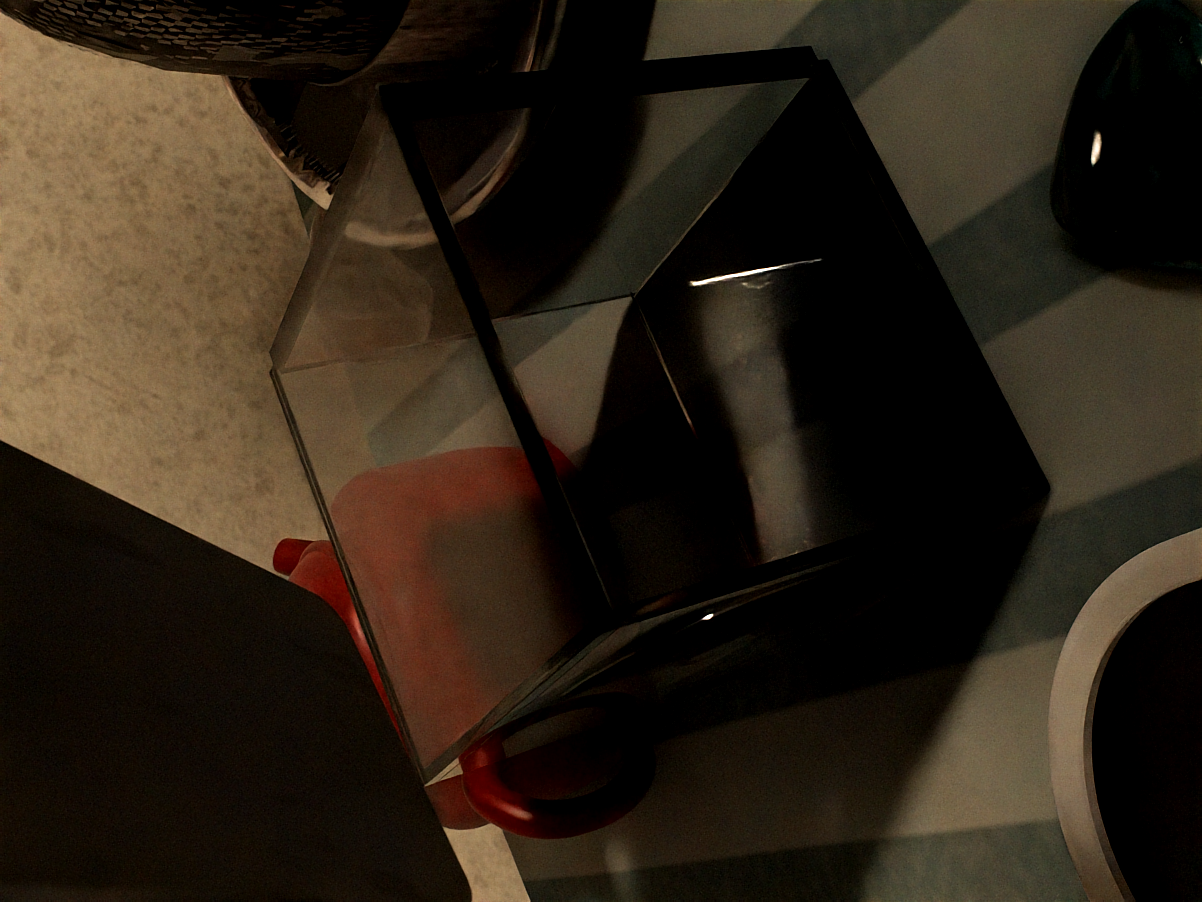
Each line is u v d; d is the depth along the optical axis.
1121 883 0.191
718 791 0.313
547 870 0.394
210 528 0.536
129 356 0.542
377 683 0.311
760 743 0.295
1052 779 0.196
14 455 0.067
